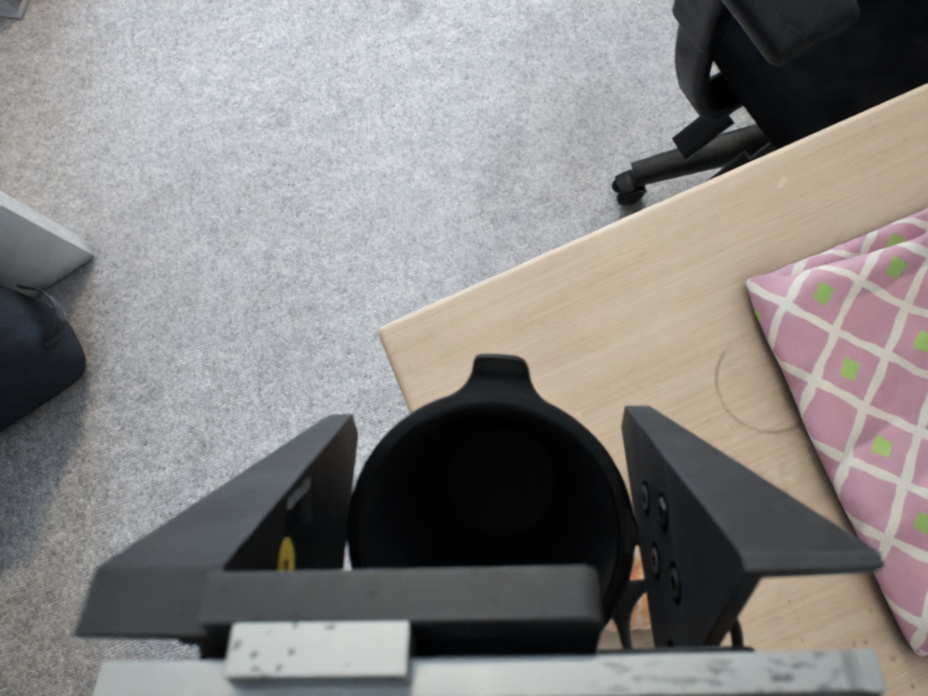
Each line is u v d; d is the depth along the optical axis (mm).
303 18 1433
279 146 1380
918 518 429
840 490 442
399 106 1372
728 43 842
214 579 99
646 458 168
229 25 1448
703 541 121
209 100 1417
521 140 1332
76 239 1324
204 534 117
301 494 145
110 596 103
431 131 1354
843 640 436
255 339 1305
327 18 1428
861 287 461
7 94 1470
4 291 1144
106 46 1468
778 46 588
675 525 141
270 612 95
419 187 1333
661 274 494
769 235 492
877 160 495
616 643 449
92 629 100
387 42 1403
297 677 90
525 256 1285
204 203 1372
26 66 1479
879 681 90
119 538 1256
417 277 1298
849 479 439
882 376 453
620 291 495
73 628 1232
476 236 1302
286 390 1280
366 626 93
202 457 1270
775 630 441
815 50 815
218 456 1268
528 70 1360
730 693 90
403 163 1346
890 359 454
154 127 1417
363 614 94
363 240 1323
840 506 452
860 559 100
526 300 500
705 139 993
